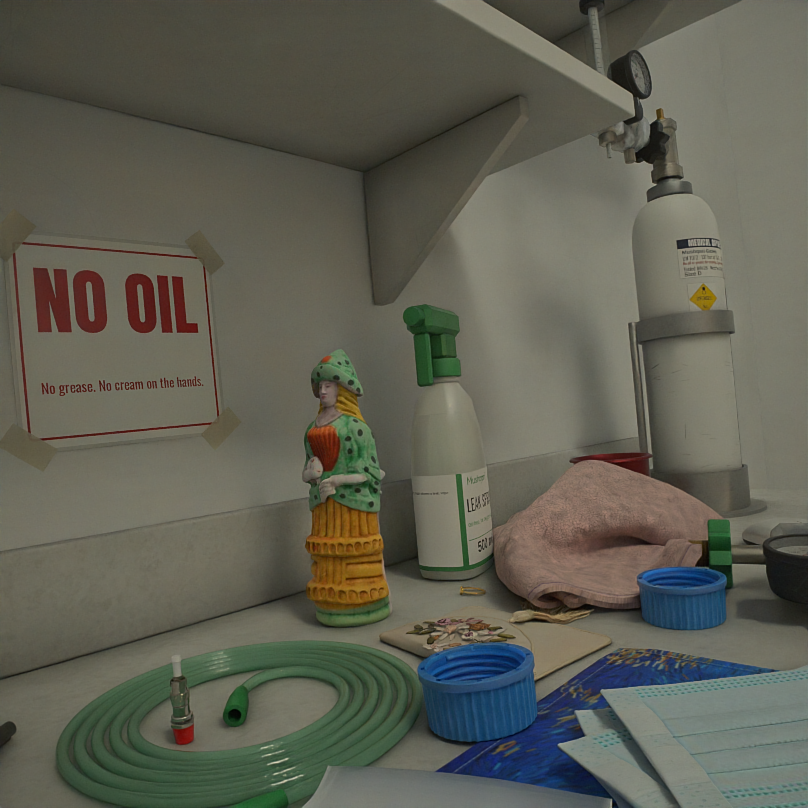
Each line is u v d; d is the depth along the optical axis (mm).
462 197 565
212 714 325
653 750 217
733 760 206
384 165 632
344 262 635
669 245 739
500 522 750
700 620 381
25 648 403
